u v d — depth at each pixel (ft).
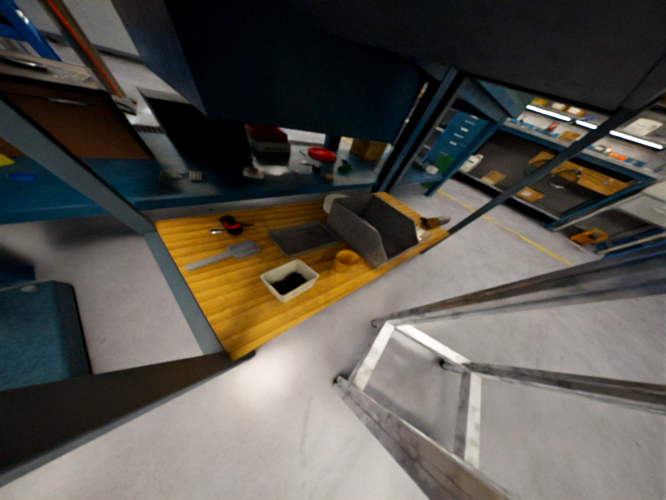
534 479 1.532
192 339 1.556
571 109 6.111
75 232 1.925
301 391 1.513
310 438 1.336
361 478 1.267
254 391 1.432
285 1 0.720
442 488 0.455
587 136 1.506
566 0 0.244
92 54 3.849
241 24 1.080
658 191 5.422
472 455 1.218
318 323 1.963
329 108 1.809
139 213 1.273
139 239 2.073
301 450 1.282
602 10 0.238
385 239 2.174
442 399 1.773
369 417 0.872
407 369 1.882
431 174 5.197
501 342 2.490
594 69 0.371
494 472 1.492
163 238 1.359
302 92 1.560
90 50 3.803
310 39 1.300
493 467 1.513
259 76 1.322
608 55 0.316
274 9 1.099
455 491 0.446
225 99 1.330
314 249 1.667
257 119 1.552
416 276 2.978
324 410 1.469
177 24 0.968
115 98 4.117
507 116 3.942
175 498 1.022
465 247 4.204
